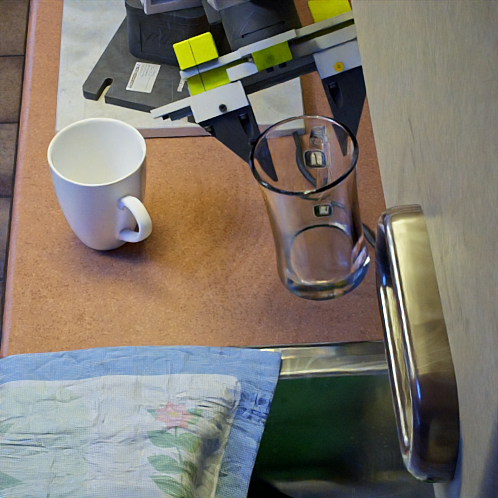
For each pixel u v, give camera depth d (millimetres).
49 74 1386
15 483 1054
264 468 1205
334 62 1023
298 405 1153
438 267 450
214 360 1130
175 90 1332
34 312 1175
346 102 1034
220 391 1111
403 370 472
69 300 1184
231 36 1032
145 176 1175
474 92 382
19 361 1132
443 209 437
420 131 475
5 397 1107
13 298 1186
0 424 1092
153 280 1200
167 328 1163
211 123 1034
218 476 1108
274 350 1142
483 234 378
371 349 1144
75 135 1192
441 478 438
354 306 1180
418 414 425
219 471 1109
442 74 429
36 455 1072
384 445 1196
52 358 1136
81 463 1066
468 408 409
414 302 448
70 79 1358
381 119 571
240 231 1240
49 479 1056
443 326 440
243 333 1160
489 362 376
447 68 421
